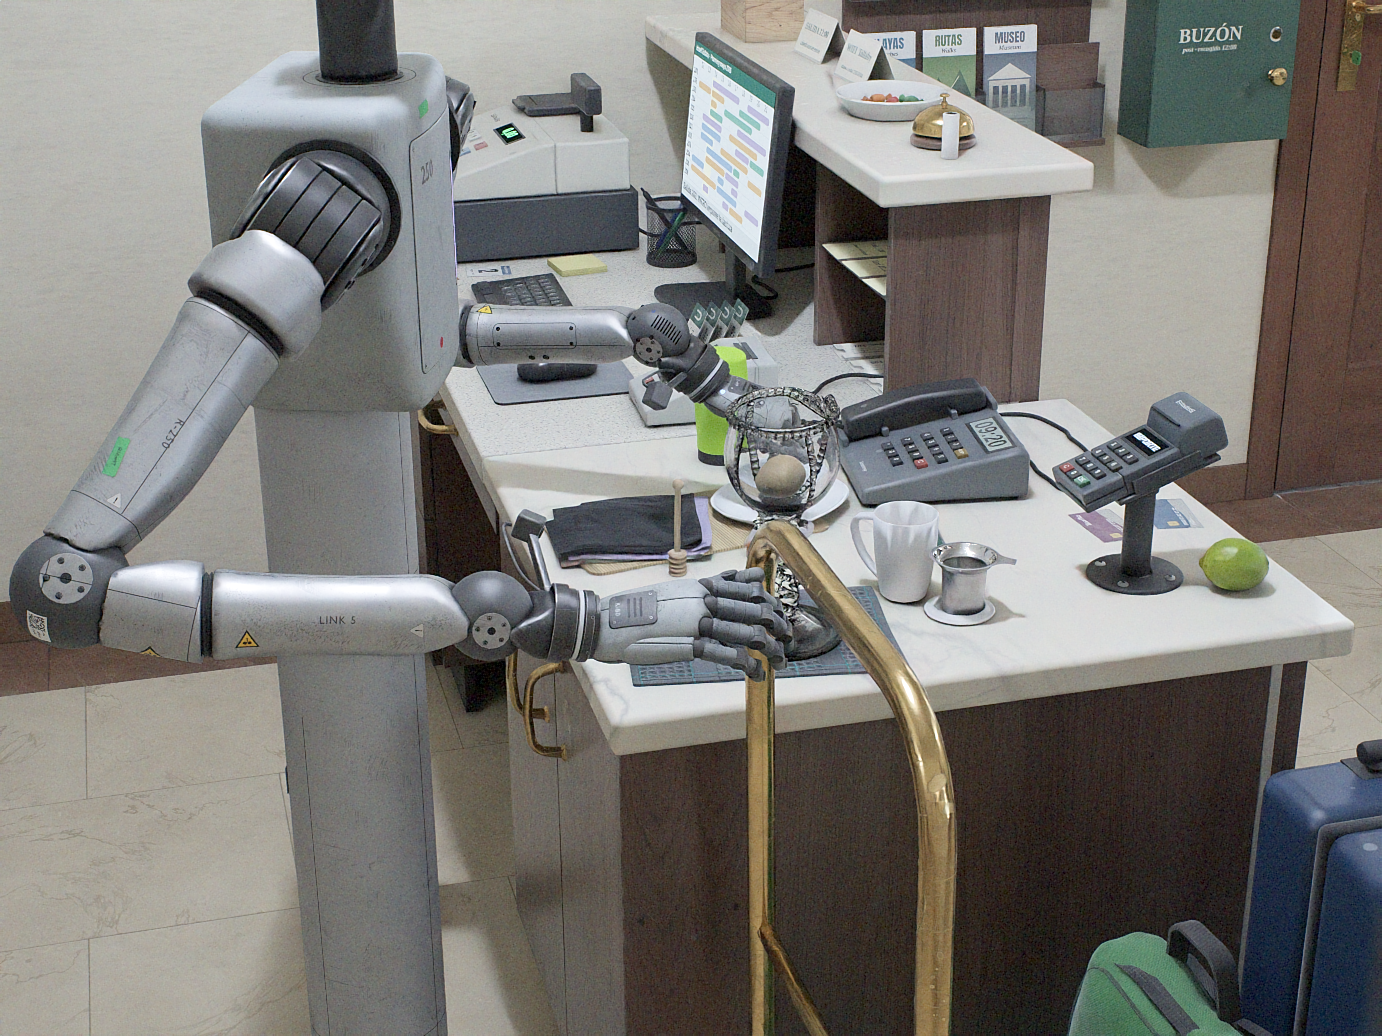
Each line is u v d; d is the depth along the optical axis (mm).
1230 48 3931
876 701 2067
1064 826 2211
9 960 2954
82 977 2916
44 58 3514
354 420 2016
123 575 1655
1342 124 4207
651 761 2048
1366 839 1863
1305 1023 1963
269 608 1674
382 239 1830
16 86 3519
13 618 3856
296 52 2061
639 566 2318
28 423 3736
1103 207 4136
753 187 2988
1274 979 1995
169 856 3201
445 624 1696
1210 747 2223
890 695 1531
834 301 3007
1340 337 4394
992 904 2225
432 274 1967
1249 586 2240
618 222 3459
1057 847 2219
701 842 2098
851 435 2589
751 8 3435
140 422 1686
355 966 2249
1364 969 1839
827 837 2136
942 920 1518
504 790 3377
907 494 2470
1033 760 2168
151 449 1678
